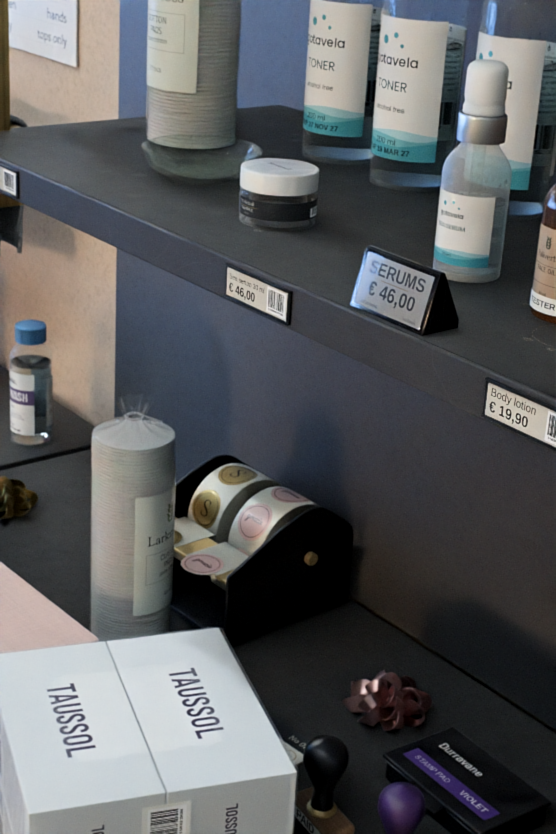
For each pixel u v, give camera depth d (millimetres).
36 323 1369
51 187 844
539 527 977
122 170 877
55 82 1408
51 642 953
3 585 1019
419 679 1056
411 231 783
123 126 998
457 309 661
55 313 1500
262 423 1210
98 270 1413
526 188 808
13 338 1587
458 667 1103
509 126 794
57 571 1175
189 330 1270
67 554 1202
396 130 854
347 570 1136
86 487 1322
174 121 934
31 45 1424
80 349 1473
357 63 899
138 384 1357
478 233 691
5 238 1414
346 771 949
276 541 1072
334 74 902
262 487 1140
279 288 686
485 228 691
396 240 765
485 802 896
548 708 1005
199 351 1264
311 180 766
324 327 668
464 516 1034
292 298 683
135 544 1023
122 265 1338
